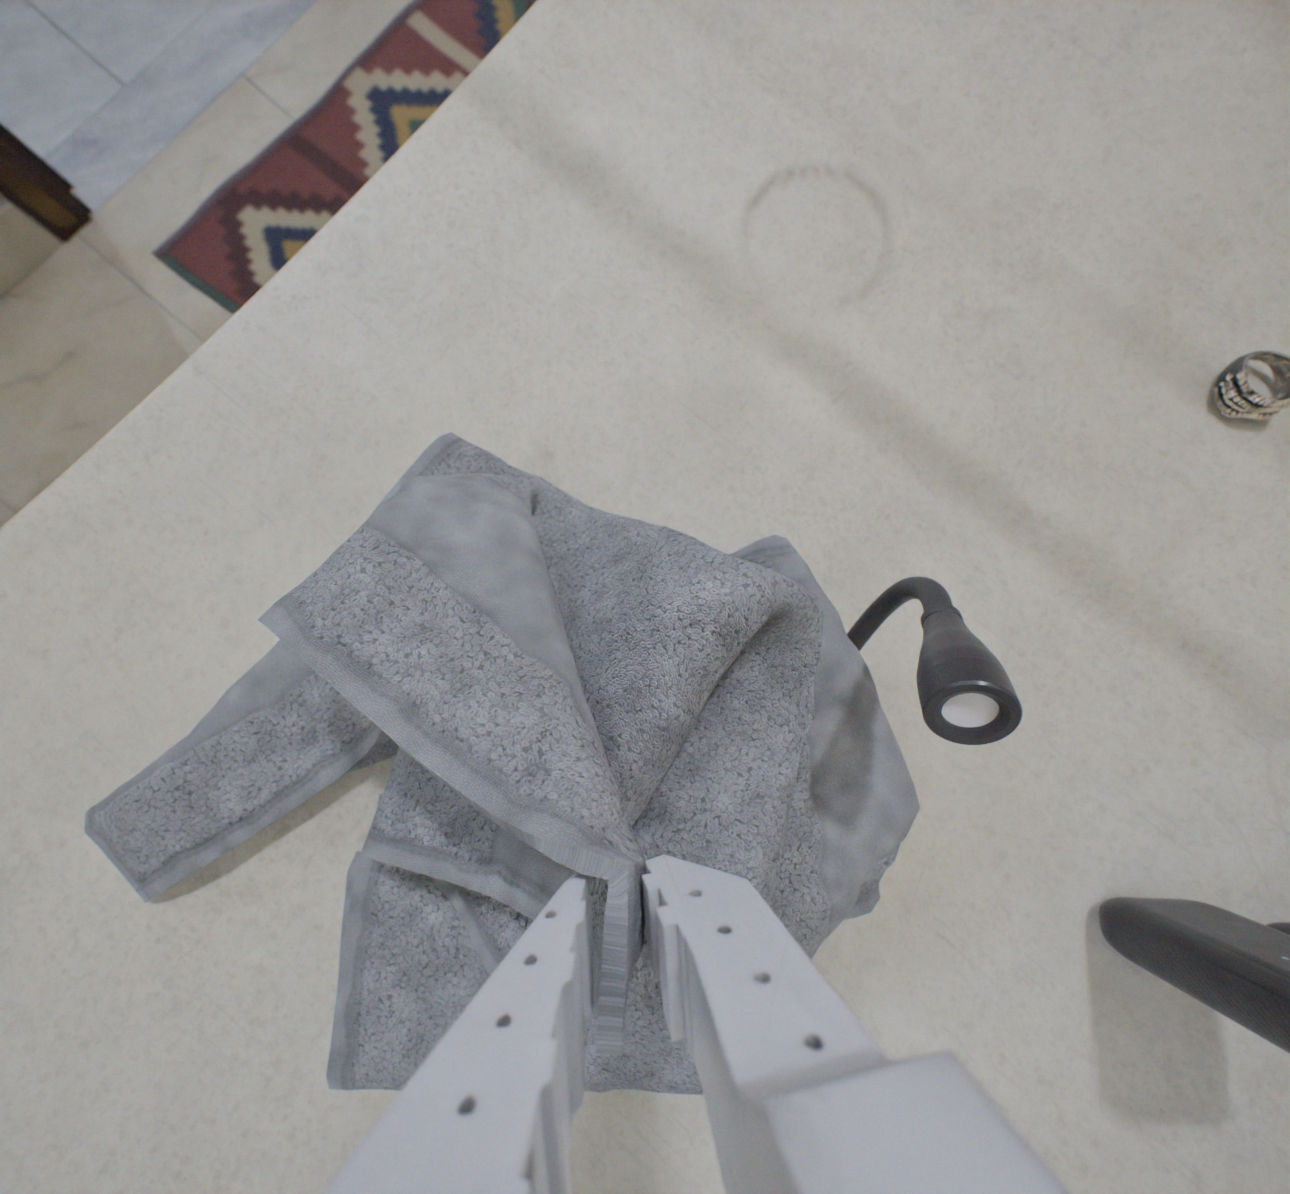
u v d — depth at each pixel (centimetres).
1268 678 20.3
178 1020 18.6
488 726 11.3
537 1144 5.6
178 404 21.0
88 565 20.3
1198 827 19.7
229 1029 18.6
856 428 21.2
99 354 99.7
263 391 21.1
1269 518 21.0
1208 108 22.8
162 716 19.7
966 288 21.9
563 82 22.7
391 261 21.8
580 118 22.6
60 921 18.9
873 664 20.2
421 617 12.6
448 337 21.4
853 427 21.2
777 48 23.0
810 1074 5.6
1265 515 21.0
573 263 21.9
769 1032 6.1
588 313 21.6
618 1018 8.5
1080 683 20.2
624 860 9.5
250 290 100.9
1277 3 23.3
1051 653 20.3
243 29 107.1
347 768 18.2
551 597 15.0
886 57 23.0
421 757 10.9
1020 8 23.3
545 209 22.1
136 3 107.2
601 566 17.0
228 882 19.1
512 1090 5.8
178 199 103.2
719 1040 6.1
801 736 16.0
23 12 106.5
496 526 14.9
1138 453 21.2
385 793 16.7
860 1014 18.8
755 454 21.1
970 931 19.2
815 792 16.8
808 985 6.7
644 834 16.1
